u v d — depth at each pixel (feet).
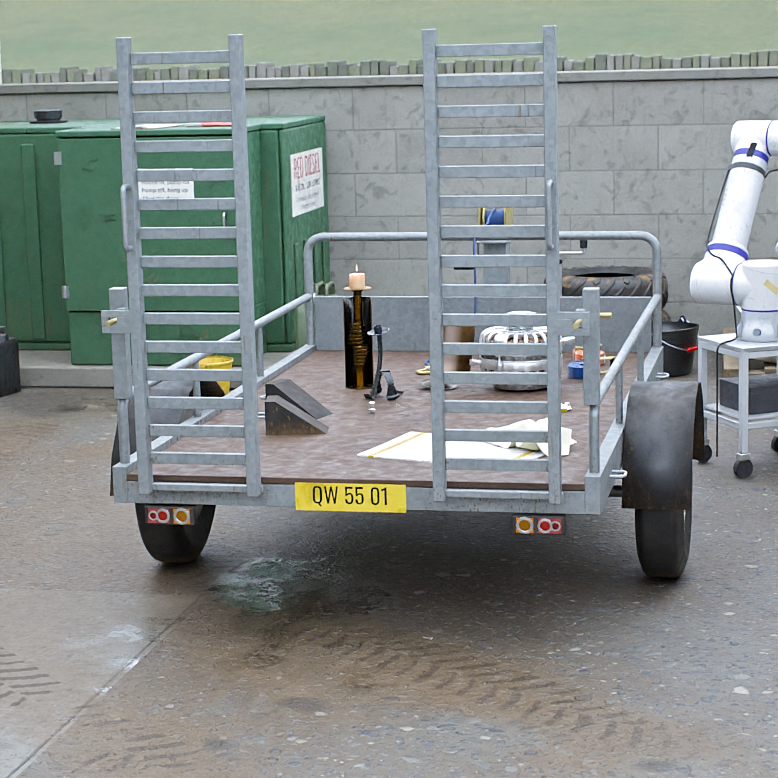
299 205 31.750
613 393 20.590
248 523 21.843
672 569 18.759
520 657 16.936
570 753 14.668
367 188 33.649
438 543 20.769
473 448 18.010
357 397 20.764
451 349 16.444
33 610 18.734
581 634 17.529
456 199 16.204
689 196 32.527
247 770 14.507
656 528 18.444
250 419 16.852
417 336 23.640
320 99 33.539
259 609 18.563
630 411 18.539
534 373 16.334
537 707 15.679
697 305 32.826
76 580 19.732
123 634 17.901
